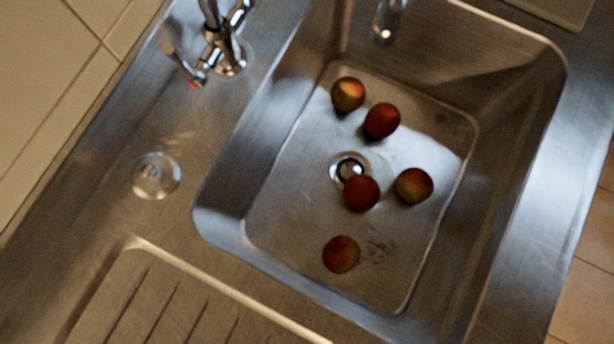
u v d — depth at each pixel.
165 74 0.515
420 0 0.587
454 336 0.473
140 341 0.453
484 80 0.676
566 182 0.493
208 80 0.481
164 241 0.476
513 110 0.656
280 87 0.601
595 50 0.540
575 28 0.538
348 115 0.787
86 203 0.486
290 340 0.454
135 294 0.466
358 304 0.695
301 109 0.783
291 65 0.602
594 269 1.321
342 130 0.779
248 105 0.520
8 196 0.387
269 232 0.729
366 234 0.728
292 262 0.716
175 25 0.486
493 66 0.636
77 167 0.439
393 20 0.292
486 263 0.487
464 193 0.693
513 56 0.598
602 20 0.552
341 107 0.745
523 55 0.587
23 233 0.408
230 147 0.521
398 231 0.729
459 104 0.772
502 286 0.462
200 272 0.467
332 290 0.701
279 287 0.462
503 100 0.684
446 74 0.710
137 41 0.452
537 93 0.576
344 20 0.701
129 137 0.505
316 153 0.767
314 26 0.621
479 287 0.475
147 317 0.460
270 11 0.556
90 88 0.422
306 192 0.748
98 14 0.387
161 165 0.491
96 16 0.386
